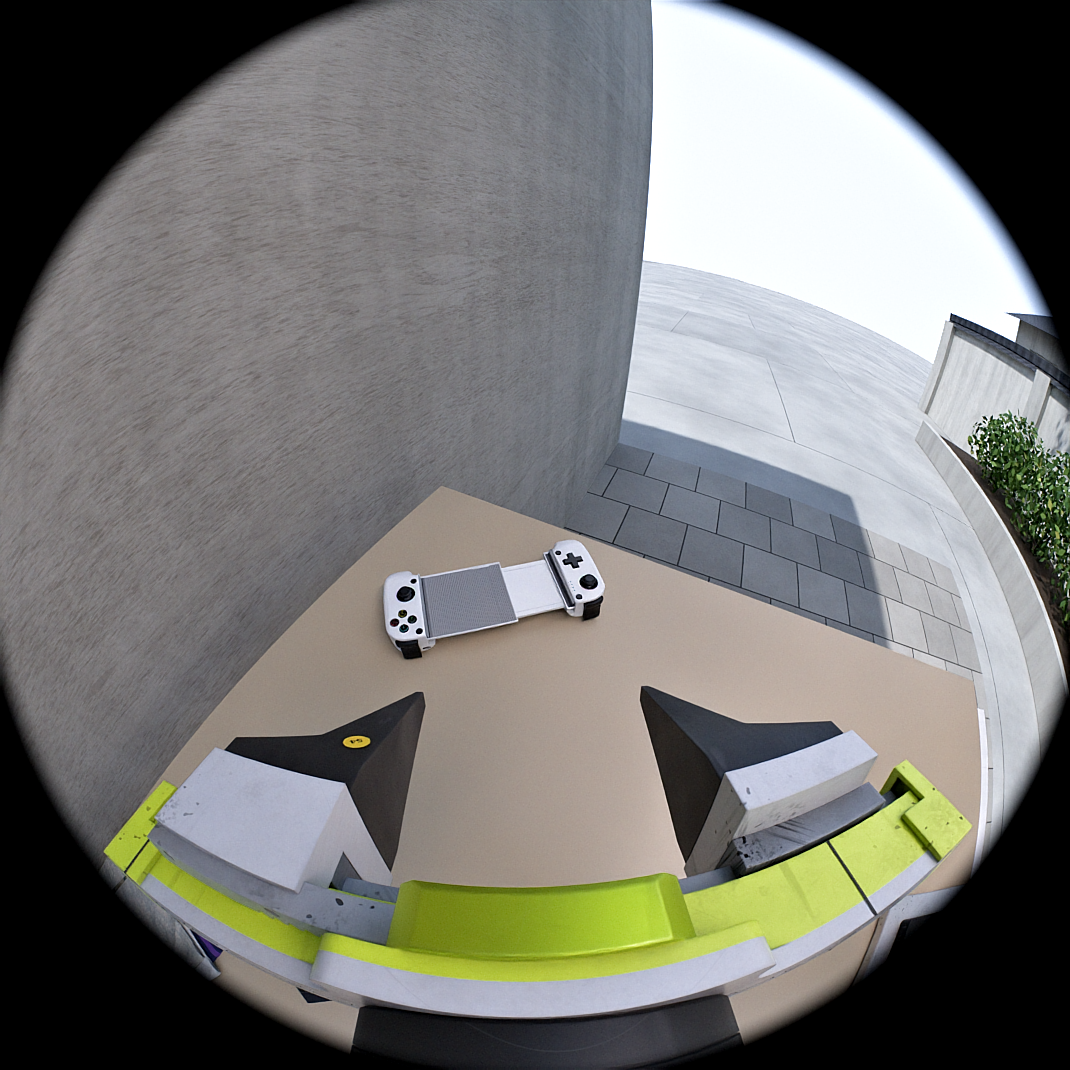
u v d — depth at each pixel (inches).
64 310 3.28
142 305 6.38
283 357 13.39
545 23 10.96
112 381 6.46
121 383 6.86
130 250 4.70
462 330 24.49
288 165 8.28
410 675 13.96
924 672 12.45
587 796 10.72
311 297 13.28
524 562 18.67
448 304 22.05
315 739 2.94
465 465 31.39
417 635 13.91
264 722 11.50
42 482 4.48
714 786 2.44
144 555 9.54
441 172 15.61
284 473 15.74
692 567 61.53
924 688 11.76
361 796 2.46
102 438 6.75
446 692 13.53
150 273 6.02
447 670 14.24
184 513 11.12
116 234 3.74
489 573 16.77
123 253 4.50
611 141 31.49
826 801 1.99
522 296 29.74
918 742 9.73
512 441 38.07
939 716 10.28
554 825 9.95
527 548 19.39
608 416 73.51
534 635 15.63
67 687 5.45
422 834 9.43
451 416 27.21
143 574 9.58
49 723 3.95
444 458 28.26
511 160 19.87
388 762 3.18
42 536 4.72
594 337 50.70
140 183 3.24
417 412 23.58
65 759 4.21
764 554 64.01
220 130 4.46
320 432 17.03
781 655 14.55
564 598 15.85
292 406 14.89
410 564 18.32
